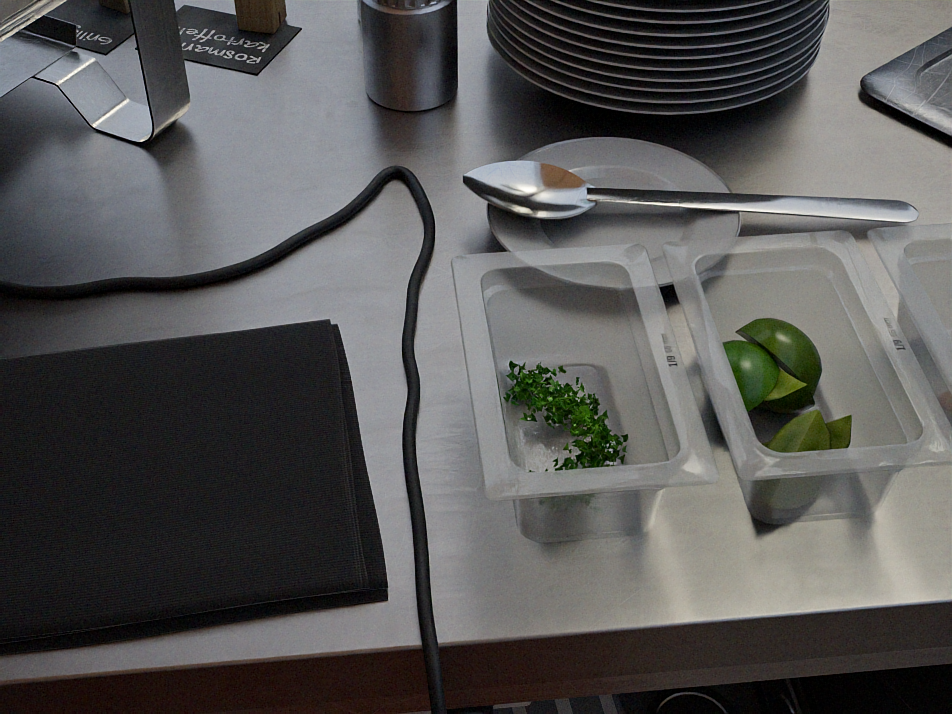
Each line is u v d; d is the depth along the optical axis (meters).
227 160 0.890
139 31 0.837
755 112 0.934
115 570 0.625
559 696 0.671
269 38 1.009
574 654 0.618
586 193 0.827
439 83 0.925
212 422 0.700
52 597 0.612
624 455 0.679
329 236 0.828
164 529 0.645
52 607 0.608
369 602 0.620
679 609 0.617
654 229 0.823
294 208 0.850
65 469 0.675
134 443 0.688
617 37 0.870
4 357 0.740
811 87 0.958
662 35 0.852
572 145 0.878
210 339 0.750
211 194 0.861
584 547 0.644
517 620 0.613
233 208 0.850
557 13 0.874
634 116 0.930
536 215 0.821
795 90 0.955
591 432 0.673
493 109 0.937
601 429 0.675
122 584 0.618
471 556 0.640
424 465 0.684
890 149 0.899
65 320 0.769
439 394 0.723
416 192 0.852
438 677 0.591
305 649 0.601
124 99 0.939
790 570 0.634
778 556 0.640
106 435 0.693
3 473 0.673
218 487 0.666
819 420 0.659
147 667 0.594
